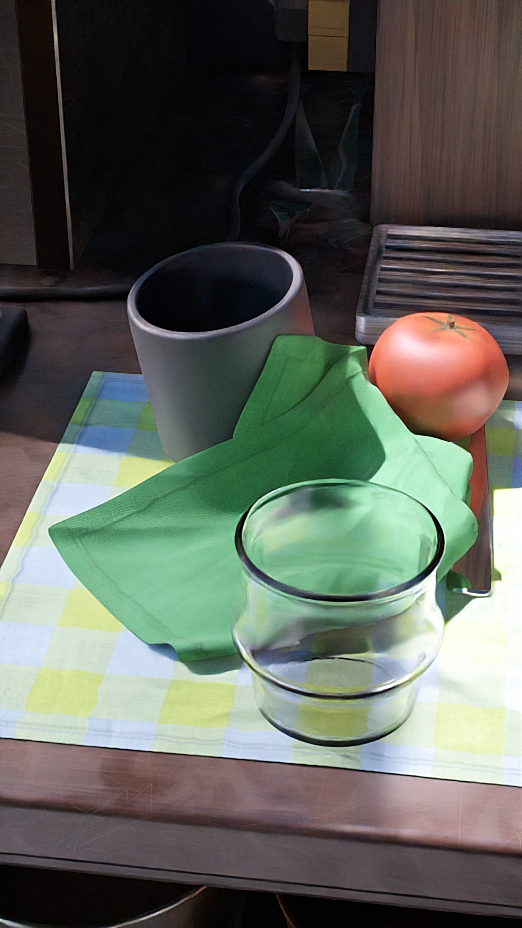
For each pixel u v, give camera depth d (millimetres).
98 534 723
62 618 683
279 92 1208
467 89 950
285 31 999
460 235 963
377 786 601
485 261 934
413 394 756
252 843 591
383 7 932
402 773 605
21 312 882
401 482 716
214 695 642
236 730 625
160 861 603
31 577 707
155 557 716
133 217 1022
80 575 706
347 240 994
